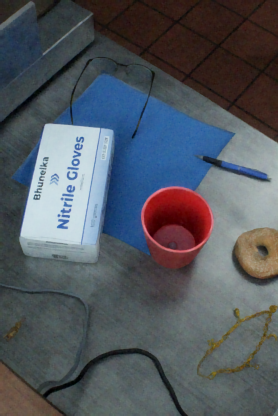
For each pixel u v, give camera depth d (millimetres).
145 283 1003
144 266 1017
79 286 998
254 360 946
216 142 1135
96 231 971
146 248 1031
